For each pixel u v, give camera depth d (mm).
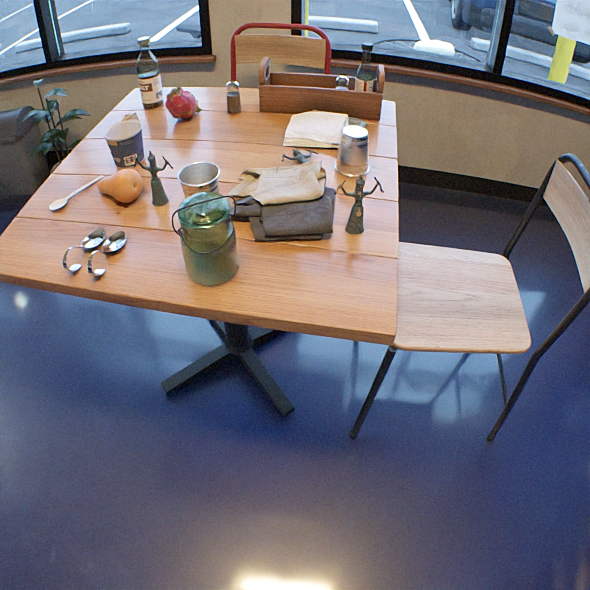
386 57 1678
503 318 1025
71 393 1378
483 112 1783
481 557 1019
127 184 809
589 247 795
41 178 2159
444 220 1968
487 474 1194
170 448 1269
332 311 674
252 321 681
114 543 1054
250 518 1132
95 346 1510
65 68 1832
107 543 1051
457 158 1993
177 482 1197
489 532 1069
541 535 1037
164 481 1197
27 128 1905
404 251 1176
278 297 692
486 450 1248
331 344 1528
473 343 978
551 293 1677
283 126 1048
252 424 1331
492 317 1027
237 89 1051
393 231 794
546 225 1973
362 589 987
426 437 1292
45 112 1703
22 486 1136
